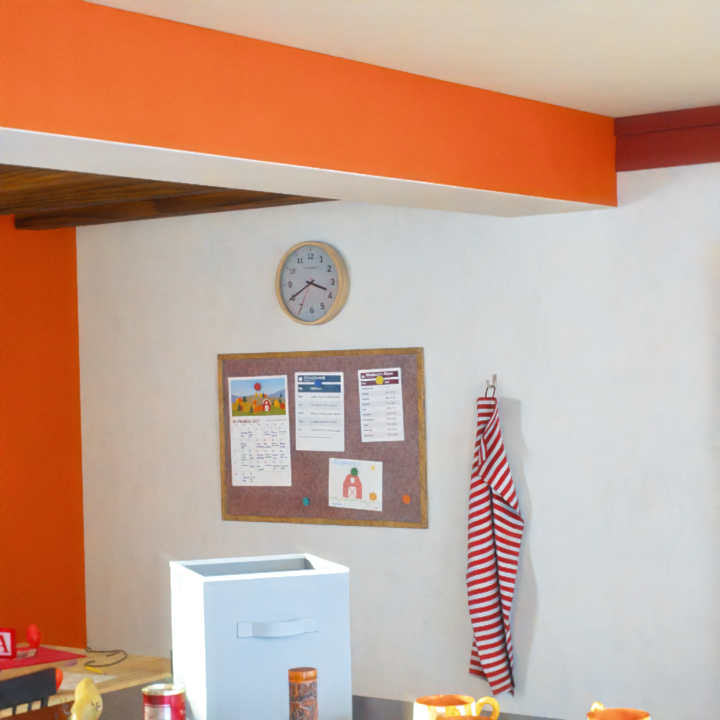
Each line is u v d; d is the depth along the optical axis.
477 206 5.127
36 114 3.340
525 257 5.520
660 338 5.238
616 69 4.434
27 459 6.511
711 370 5.138
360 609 5.937
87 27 3.459
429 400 5.751
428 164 4.459
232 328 6.268
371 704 3.186
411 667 5.811
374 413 5.877
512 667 5.524
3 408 6.419
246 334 6.229
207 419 6.347
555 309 5.456
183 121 3.688
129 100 3.553
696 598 5.178
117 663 5.346
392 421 5.832
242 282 6.236
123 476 6.610
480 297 5.625
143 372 6.539
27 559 6.499
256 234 6.194
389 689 5.867
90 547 6.723
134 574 6.582
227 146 3.805
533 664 5.523
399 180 4.354
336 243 5.977
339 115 4.148
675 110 5.188
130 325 6.577
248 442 6.217
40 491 6.561
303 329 6.070
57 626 6.617
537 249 5.493
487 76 4.489
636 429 5.291
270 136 3.929
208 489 6.349
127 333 6.587
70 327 6.710
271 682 2.962
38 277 6.578
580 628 5.418
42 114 3.353
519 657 5.555
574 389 5.419
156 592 6.515
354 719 3.054
